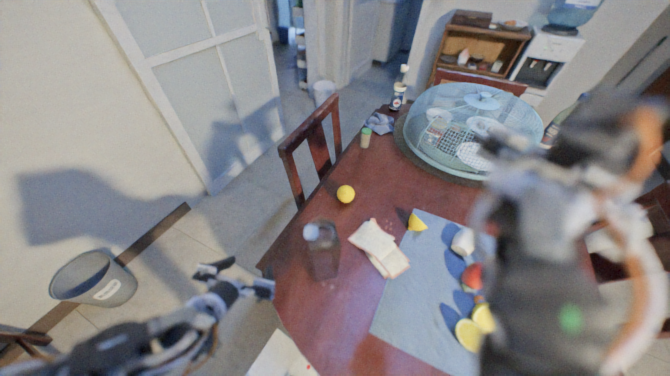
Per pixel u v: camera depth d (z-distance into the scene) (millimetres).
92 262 1174
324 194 794
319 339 507
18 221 920
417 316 543
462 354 495
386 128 1043
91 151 1047
